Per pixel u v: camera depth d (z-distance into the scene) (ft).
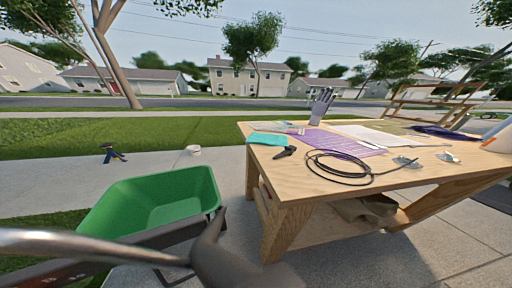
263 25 37.715
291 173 0.916
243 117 14.330
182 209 2.175
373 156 1.199
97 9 13.712
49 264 0.392
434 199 2.144
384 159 1.148
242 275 0.173
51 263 0.394
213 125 10.751
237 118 13.740
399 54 51.035
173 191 2.274
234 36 41.718
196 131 9.060
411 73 53.091
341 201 2.577
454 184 1.940
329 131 1.958
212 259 0.237
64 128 8.714
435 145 1.466
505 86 136.354
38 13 31.495
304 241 1.984
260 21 36.819
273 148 1.317
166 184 2.209
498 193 3.936
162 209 2.165
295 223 1.199
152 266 0.218
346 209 2.329
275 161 1.070
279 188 0.770
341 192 0.759
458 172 0.979
